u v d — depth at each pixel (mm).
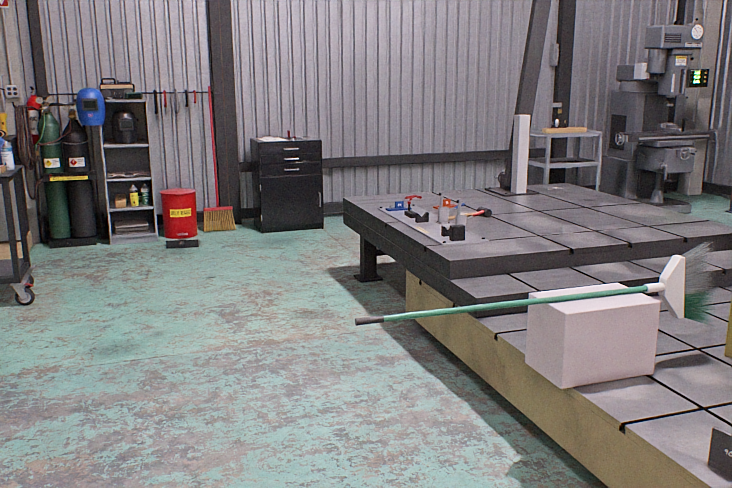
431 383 3620
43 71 6388
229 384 3619
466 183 8091
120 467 2875
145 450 3001
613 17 8206
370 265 5342
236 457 2944
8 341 4198
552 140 8289
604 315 2629
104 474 2826
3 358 3954
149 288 5188
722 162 8624
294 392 3527
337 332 4317
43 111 6462
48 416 3296
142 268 5702
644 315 2690
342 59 7317
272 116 7216
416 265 4051
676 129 7359
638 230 4247
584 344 2630
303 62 7213
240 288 5179
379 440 3073
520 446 3020
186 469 2858
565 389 2704
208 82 6941
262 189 6745
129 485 2751
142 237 6541
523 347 3041
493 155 8044
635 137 7297
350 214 5206
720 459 2106
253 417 3278
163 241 6576
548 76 8138
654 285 2813
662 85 7429
